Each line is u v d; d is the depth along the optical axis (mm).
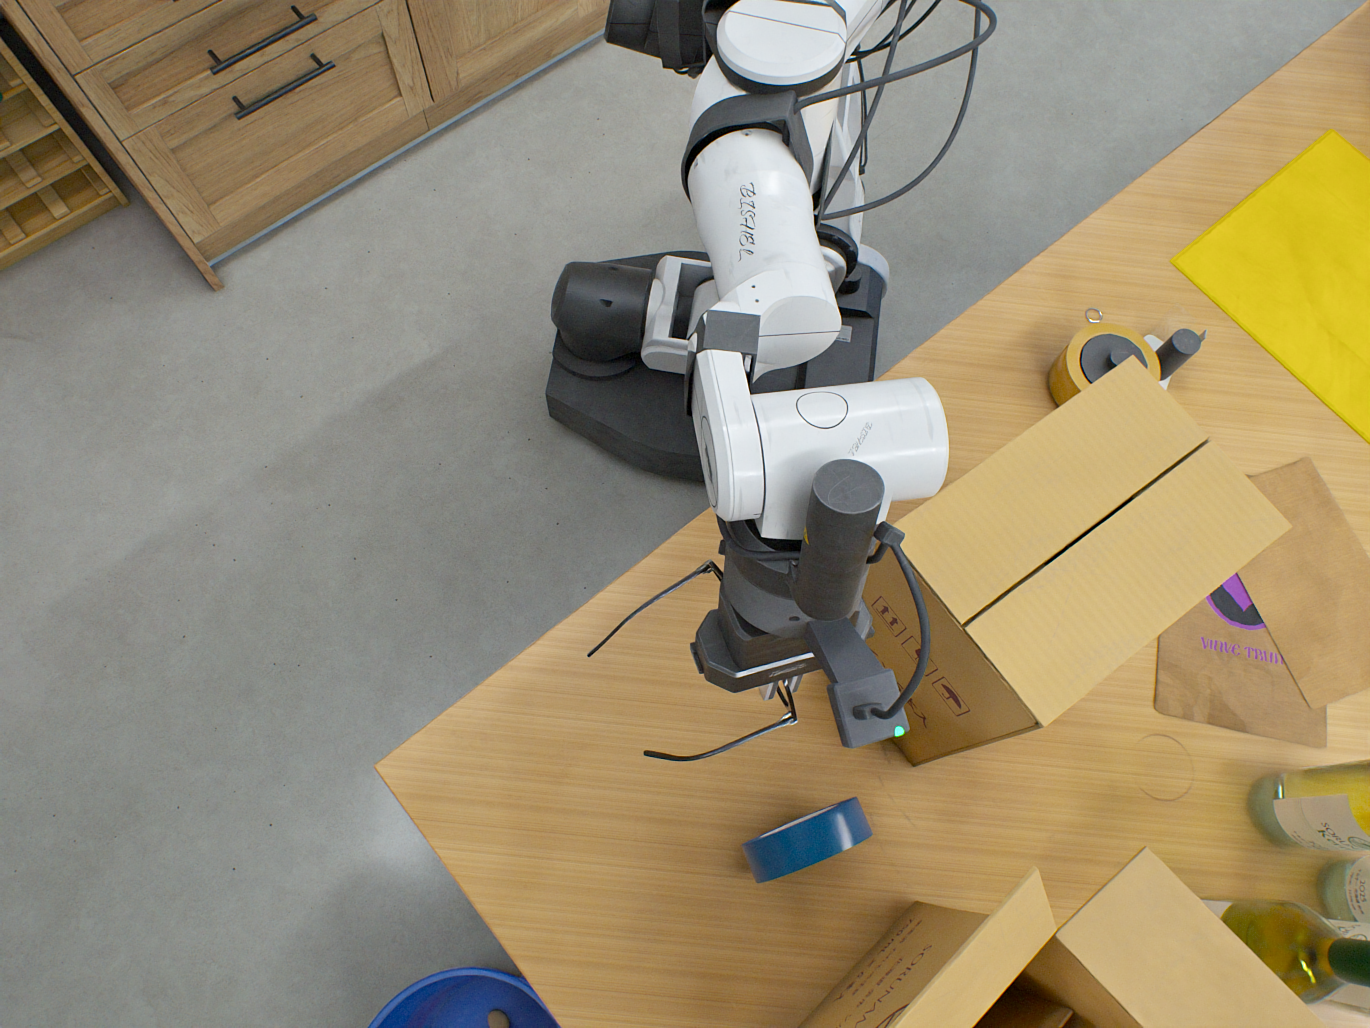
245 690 1822
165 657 1834
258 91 1770
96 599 1862
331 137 1970
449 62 2022
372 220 2164
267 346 2052
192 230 1915
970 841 957
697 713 984
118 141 1663
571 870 929
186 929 1687
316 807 1762
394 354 2061
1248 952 612
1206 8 2495
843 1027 794
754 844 860
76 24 1478
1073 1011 719
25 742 1772
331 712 1817
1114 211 1209
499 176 2219
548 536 1950
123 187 2158
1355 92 1291
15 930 1673
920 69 566
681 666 998
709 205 567
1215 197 1224
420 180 2204
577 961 904
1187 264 1188
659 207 2214
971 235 2234
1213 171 1237
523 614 1896
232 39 1665
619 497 1984
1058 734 995
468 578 1914
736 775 966
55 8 1434
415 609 1888
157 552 1898
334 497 1953
